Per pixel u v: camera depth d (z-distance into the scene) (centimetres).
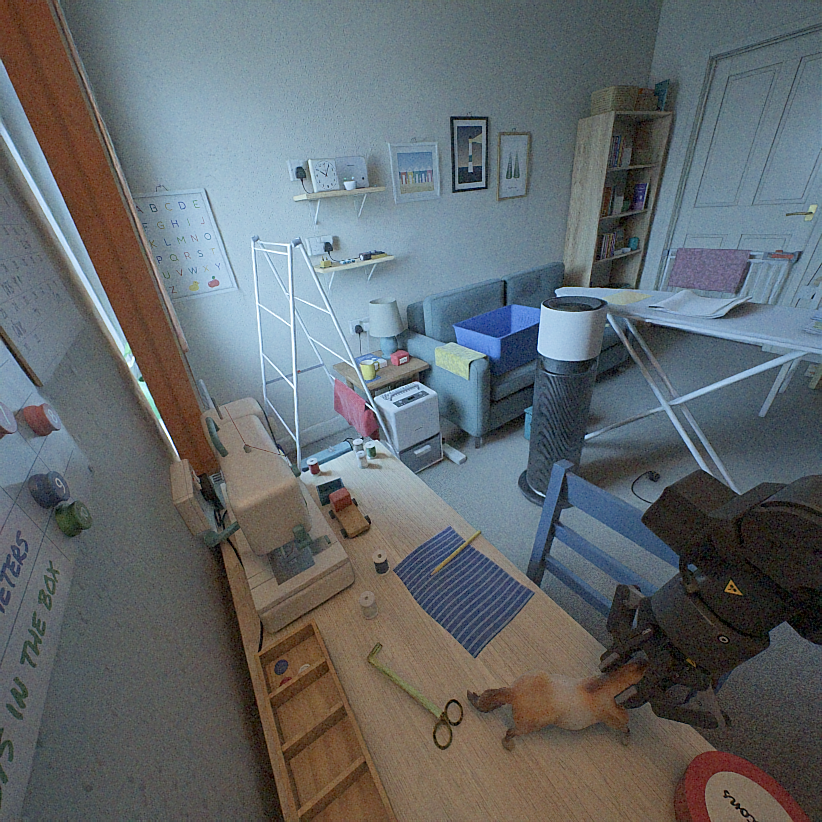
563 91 250.8
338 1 163.9
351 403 183.9
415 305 236.8
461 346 205.9
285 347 210.4
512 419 244.2
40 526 23.5
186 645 41.8
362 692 53.6
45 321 39.7
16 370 28.8
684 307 136.7
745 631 29.6
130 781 23.0
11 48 46.6
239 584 71.5
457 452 214.1
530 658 55.2
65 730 19.6
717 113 272.7
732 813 36.7
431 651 57.5
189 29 141.6
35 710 17.3
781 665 111.4
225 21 146.3
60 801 17.5
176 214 160.0
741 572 29.2
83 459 33.9
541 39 226.7
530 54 226.4
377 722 50.3
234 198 170.1
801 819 36.0
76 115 52.1
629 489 179.7
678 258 317.0
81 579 27.0
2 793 14.2
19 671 17.3
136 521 42.8
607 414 238.0
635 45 271.2
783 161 254.5
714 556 31.0
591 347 135.0
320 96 173.7
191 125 152.3
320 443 242.6
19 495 22.8
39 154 121.3
